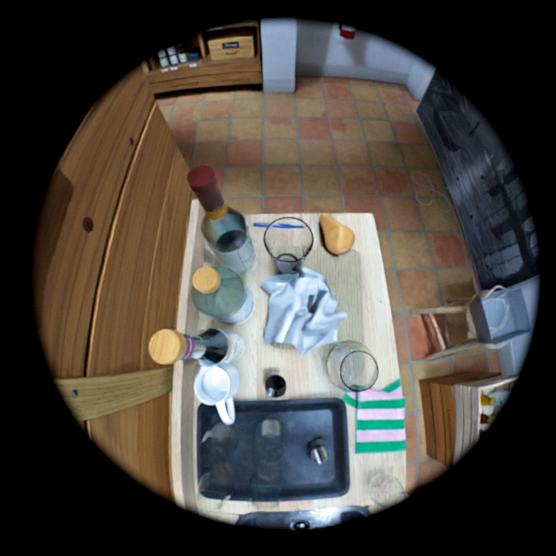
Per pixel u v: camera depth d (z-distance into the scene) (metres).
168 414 0.420
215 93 2.075
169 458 0.392
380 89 2.156
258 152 1.806
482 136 1.271
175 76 1.827
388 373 0.462
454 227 1.619
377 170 1.771
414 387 1.264
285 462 0.403
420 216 1.642
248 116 1.953
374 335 0.487
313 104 2.025
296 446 0.413
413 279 1.479
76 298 0.223
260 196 1.669
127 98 0.289
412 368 1.300
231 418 0.375
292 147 1.830
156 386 0.357
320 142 1.856
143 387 0.319
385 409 0.433
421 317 1.398
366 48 1.869
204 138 1.857
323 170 1.756
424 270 1.502
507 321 0.942
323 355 0.473
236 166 1.758
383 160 1.809
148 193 0.377
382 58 1.958
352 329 0.487
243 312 0.406
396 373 0.462
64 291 0.206
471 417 0.842
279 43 1.629
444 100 1.577
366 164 1.788
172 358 0.191
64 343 0.199
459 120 1.465
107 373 0.263
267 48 1.669
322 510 0.371
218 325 0.489
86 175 0.232
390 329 0.492
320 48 1.909
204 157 1.785
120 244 0.304
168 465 0.387
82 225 0.232
